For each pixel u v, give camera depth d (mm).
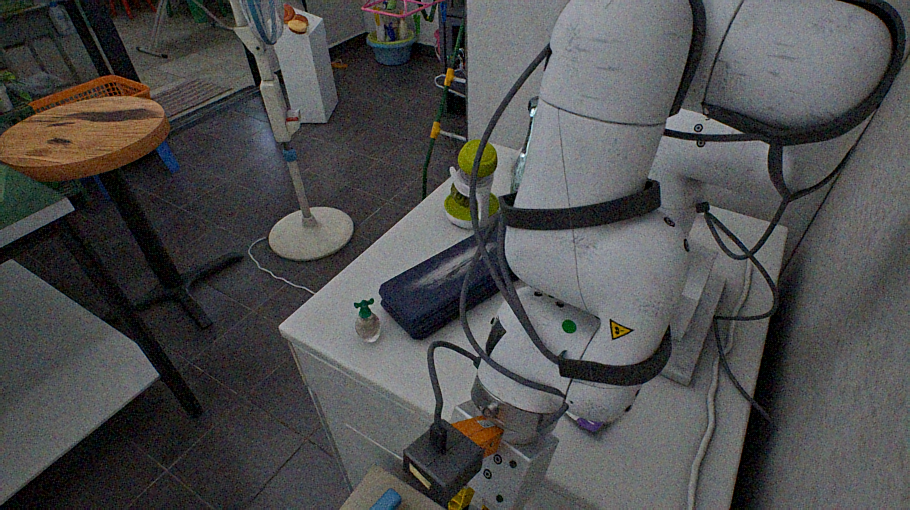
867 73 274
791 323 720
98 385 1505
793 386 588
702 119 485
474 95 1072
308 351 675
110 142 1543
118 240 2384
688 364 604
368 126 3224
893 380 356
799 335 652
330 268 2222
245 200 2620
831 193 801
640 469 525
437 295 656
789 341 690
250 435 1628
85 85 2610
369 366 626
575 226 304
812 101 286
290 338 676
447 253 718
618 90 265
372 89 3652
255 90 3644
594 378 341
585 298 322
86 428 1399
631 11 252
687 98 331
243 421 1666
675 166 514
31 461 1329
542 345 354
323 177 2777
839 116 290
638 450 541
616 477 519
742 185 484
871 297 459
